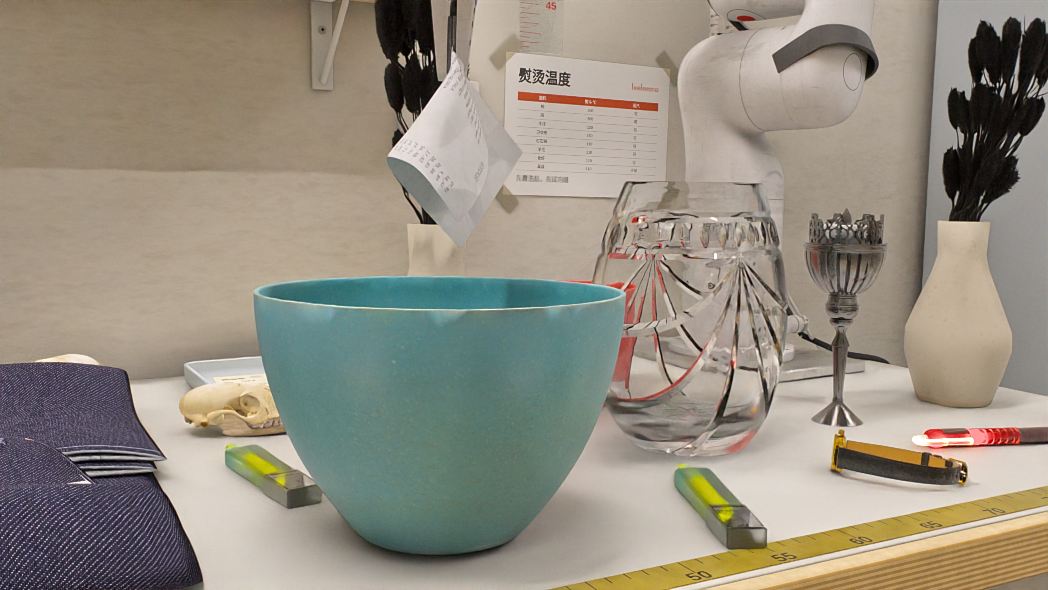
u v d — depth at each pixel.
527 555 0.449
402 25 0.625
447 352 0.386
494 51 0.985
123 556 0.386
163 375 0.865
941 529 0.491
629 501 0.528
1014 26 0.738
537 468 0.425
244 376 0.848
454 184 0.483
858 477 0.579
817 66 0.818
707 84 0.892
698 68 0.900
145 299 0.851
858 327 1.271
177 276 0.862
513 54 0.993
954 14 1.237
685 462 0.606
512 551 0.453
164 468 0.583
